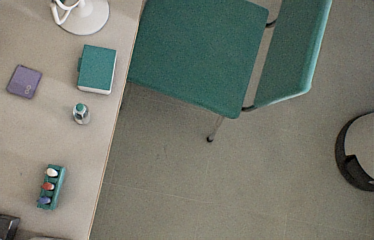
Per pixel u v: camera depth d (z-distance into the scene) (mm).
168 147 1740
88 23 994
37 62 965
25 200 900
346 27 2039
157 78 1299
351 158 1884
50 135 938
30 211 898
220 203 1737
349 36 2032
